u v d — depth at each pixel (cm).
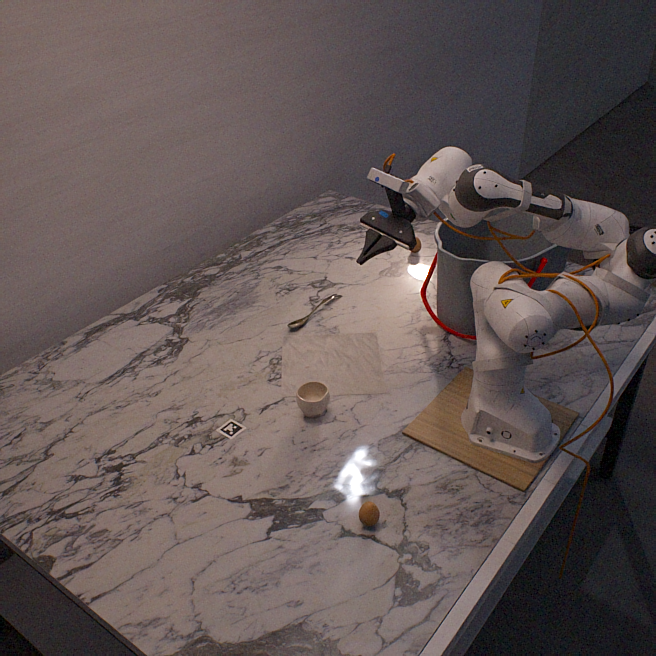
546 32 429.4
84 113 197.1
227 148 246.1
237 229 264.3
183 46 216.5
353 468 161.9
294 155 276.6
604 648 207.5
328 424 173.8
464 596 135.2
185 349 199.7
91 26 190.0
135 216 223.6
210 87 230.6
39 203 195.2
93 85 196.4
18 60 177.3
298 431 172.1
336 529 148.1
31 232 196.2
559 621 214.7
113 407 180.4
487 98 395.2
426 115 347.7
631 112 577.8
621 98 598.5
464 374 187.0
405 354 196.0
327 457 164.9
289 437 170.4
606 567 229.7
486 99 394.6
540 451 162.8
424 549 143.7
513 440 163.1
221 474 161.2
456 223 163.8
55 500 155.9
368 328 206.3
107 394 184.5
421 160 358.7
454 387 182.8
